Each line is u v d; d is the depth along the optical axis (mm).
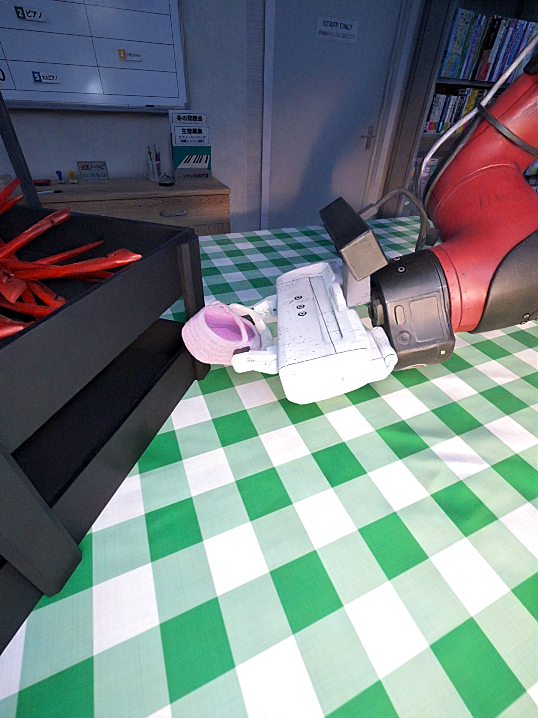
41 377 192
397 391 408
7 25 1459
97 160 1865
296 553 257
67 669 200
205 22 1712
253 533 268
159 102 1816
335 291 305
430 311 280
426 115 2226
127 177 1967
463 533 274
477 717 191
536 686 203
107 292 230
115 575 240
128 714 187
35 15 1469
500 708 195
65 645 209
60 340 199
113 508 279
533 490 308
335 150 2440
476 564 256
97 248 371
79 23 1538
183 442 335
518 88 295
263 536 266
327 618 225
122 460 289
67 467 303
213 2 1681
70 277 313
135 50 1657
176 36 1691
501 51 2157
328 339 272
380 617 227
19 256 387
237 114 2002
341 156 2484
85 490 249
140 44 1657
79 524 250
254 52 1862
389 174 2604
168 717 187
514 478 317
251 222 2425
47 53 1553
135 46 1654
